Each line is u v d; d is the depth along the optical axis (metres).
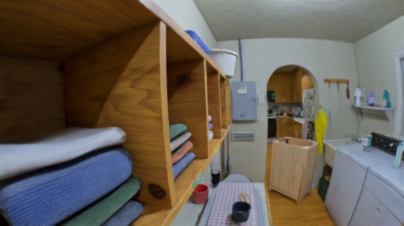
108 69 0.219
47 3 0.082
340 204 1.148
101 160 0.143
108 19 0.158
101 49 0.222
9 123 0.139
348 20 1.101
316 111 2.061
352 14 0.957
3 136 0.123
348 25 1.206
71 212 0.088
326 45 1.825
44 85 0.221
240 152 2.382
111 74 0.217
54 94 0.248
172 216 0.200
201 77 0.410
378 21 0.813
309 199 1.809
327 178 1.819
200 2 1.249
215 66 0.548
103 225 0.119
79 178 0.108
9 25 0.068
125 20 0.171
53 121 0.245
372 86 1.348
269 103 5.161
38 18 0.095
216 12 1.443
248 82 2.161
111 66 0.216
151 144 0.205
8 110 0.138
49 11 0.095
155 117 0.199
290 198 1.963
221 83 0.847
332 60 1.823
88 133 0.174
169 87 0.439
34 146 0.109
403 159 0.578
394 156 0.729
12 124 0.146
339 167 1.344
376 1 0.559
